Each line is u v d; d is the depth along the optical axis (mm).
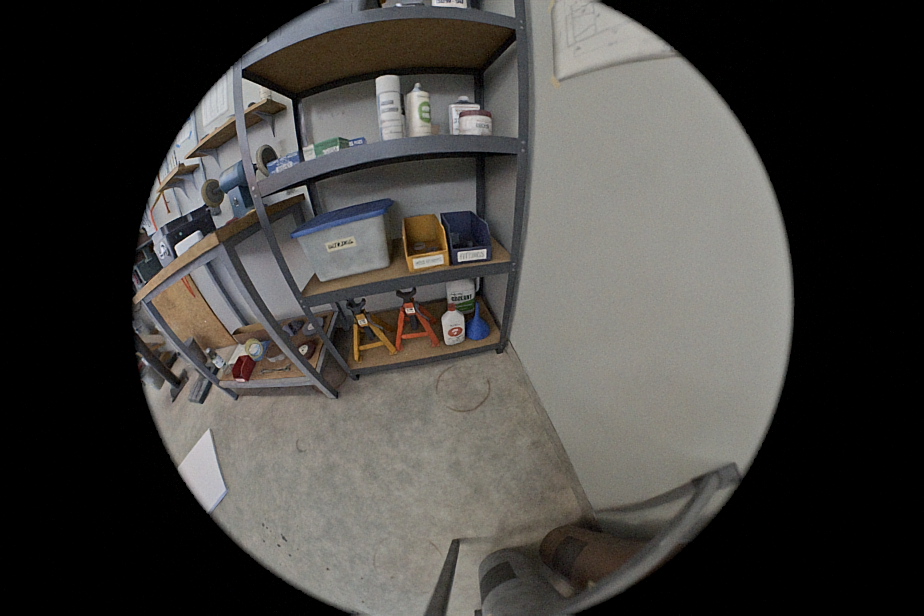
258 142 435
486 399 846
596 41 115
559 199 445
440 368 989
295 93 354
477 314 978
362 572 226
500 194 779
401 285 653
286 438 602
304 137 507
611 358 367
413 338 1025
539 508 450
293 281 522
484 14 165
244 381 620
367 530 374
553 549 260
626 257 296
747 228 71
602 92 190
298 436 627
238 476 348
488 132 460
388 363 897
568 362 537
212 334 871
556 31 160
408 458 632
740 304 97
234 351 766
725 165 71
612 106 191
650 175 194
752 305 79
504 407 809
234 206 447
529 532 380
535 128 425
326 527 340
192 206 388
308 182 634
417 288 1211
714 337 139
